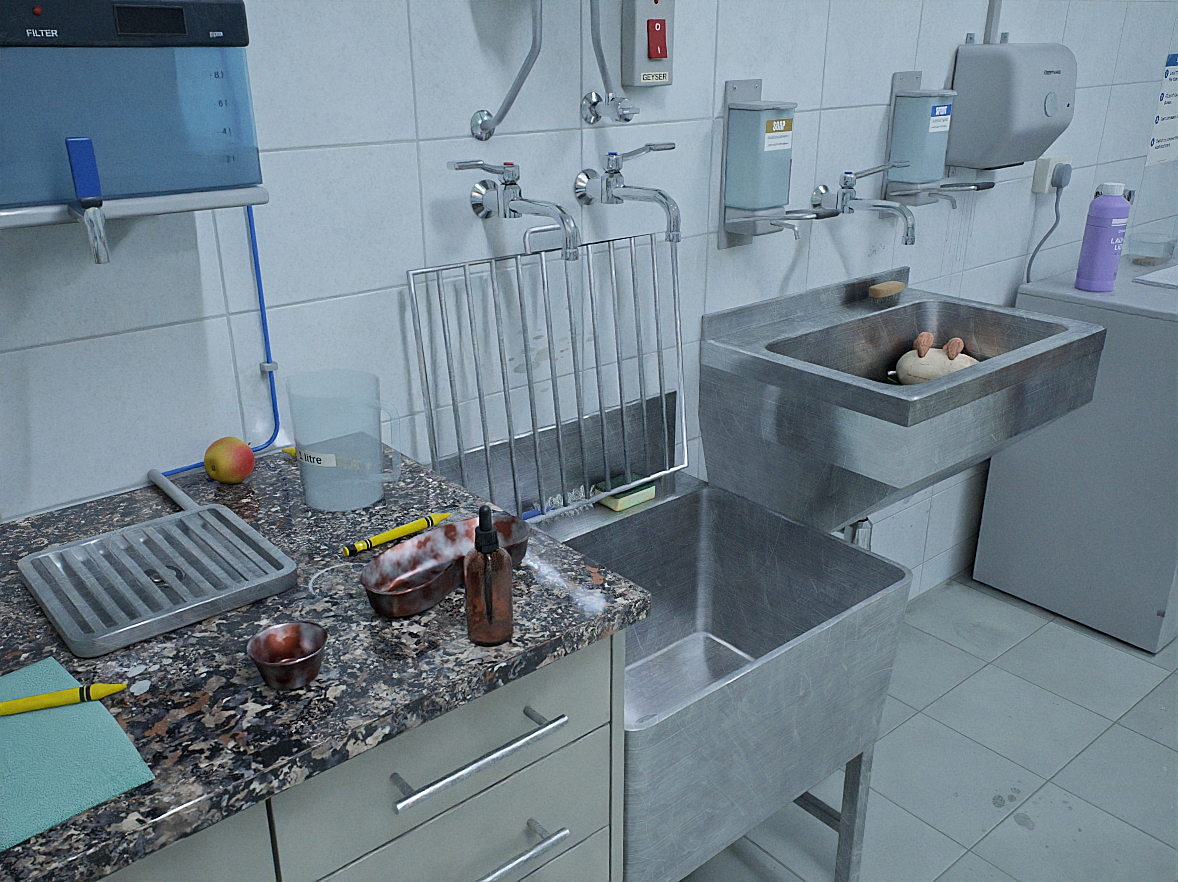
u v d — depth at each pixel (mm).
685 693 1803
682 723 1288
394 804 920
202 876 853
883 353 2174
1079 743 2247
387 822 971
